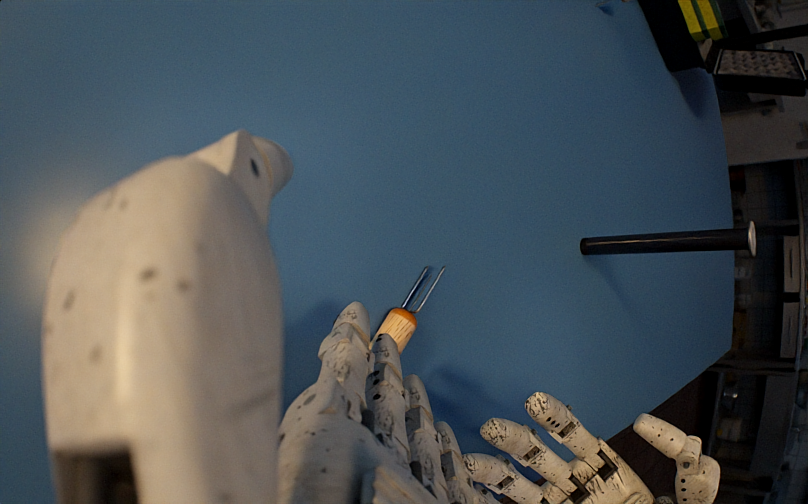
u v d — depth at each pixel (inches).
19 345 4.55
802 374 93.68
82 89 5.25
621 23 17.48
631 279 15.93
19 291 4.62
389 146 9.14
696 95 25.20
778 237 112.49
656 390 17.99
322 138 8.19
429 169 9.79
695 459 6.21
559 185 12.90
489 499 7.64
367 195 8.79
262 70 7.39
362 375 4.69
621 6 17.87
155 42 6.04
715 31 16.87
